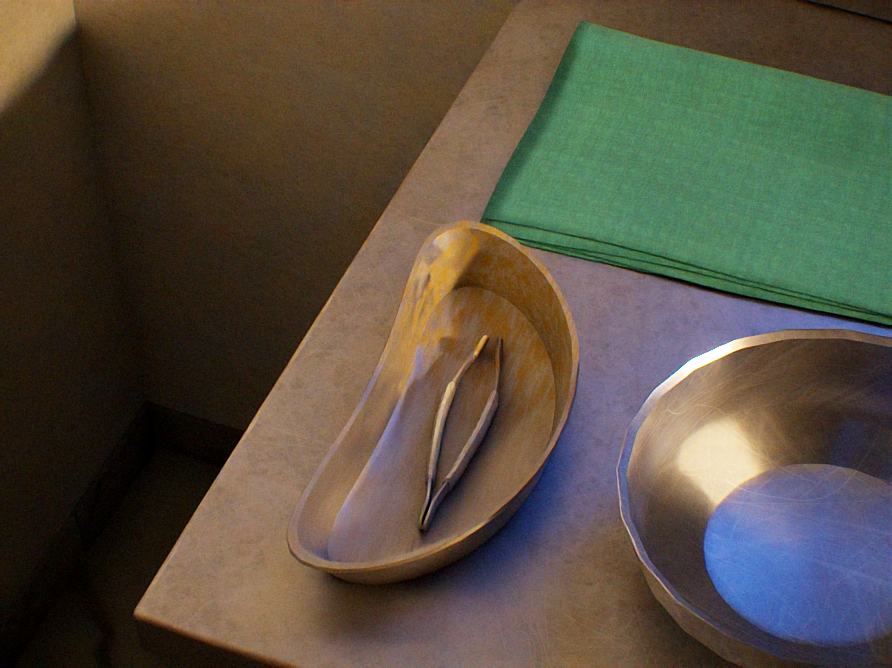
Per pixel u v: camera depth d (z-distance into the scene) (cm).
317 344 102.0
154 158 168.3
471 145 112.5
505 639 89.7
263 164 163.4
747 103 113.5
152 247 179.1
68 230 170.0
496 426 97.9
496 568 92.4
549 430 97.6
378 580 90.6
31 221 162.3
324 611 90.7
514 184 109.6
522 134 113.2
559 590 91.6
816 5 122.0
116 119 165.8
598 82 115.0
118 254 182.1
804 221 108.0
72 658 189.0
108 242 179.3
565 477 96.2
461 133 113.2
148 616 90.4
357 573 89.0
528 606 91.0
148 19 153.9
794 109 113.0
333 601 91.1
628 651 89.3
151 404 201.5
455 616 90.6
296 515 89.8
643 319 103.4
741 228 107.4
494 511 90.0
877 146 111.6
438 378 100.0
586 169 110.5
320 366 101.0
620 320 103.3
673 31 119.9
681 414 93.1
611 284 105.1
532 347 101.5
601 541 93.6
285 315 179.9
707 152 111.8
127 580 195.6
